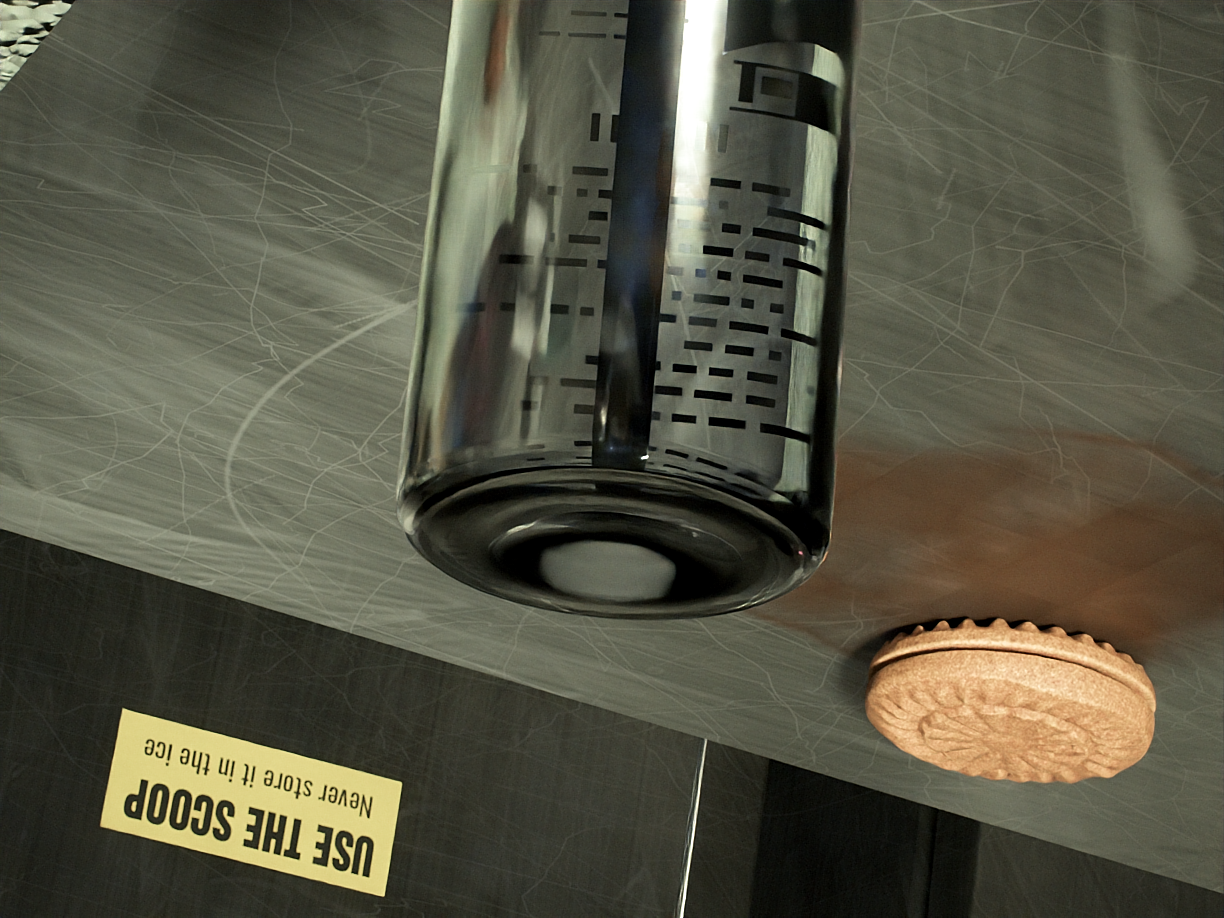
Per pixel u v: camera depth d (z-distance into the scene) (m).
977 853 1.882
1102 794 0.572
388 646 1.695
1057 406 0.432
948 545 0.479
